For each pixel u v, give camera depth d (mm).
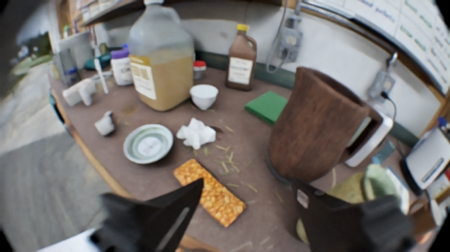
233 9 444
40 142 959
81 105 337
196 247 132
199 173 208
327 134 128
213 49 590
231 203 174
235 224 161
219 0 437
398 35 169
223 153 261
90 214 657
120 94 401
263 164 247
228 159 251
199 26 545
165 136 263
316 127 135
